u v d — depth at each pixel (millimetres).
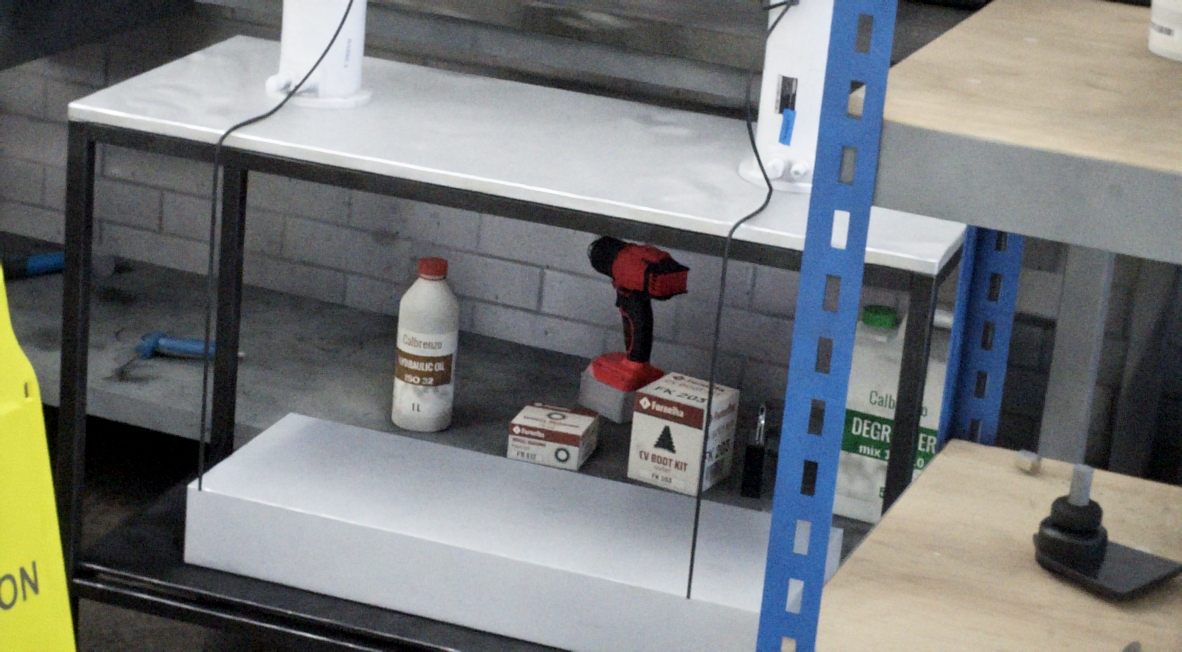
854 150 1580
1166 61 1779
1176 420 4026
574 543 3266
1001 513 1943
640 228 2969
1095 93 1674
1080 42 1811
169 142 3127
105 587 3321
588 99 3391
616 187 3026
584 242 4306
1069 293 3321
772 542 1662
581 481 3453
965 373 2066
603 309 4324
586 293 4328
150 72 3325
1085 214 1539
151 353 4089
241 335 4225
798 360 1625
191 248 4577
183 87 3271
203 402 3168
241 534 3323
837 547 3367
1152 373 3891
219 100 3229
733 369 4268
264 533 3313
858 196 1584
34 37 3919
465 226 4376
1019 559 1867
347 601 3299
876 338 3669
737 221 2928
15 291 4327
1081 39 1820
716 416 3766
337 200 4450
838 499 3735
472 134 3185
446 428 3928
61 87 4589
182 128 3115
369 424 3916
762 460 3762
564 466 3821
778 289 4205
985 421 2070
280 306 4372
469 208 3028
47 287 4359
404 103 3292
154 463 4242
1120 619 1787
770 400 4159
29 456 2253
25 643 2259
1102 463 4085
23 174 4662
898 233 2953
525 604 3223
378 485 3382
